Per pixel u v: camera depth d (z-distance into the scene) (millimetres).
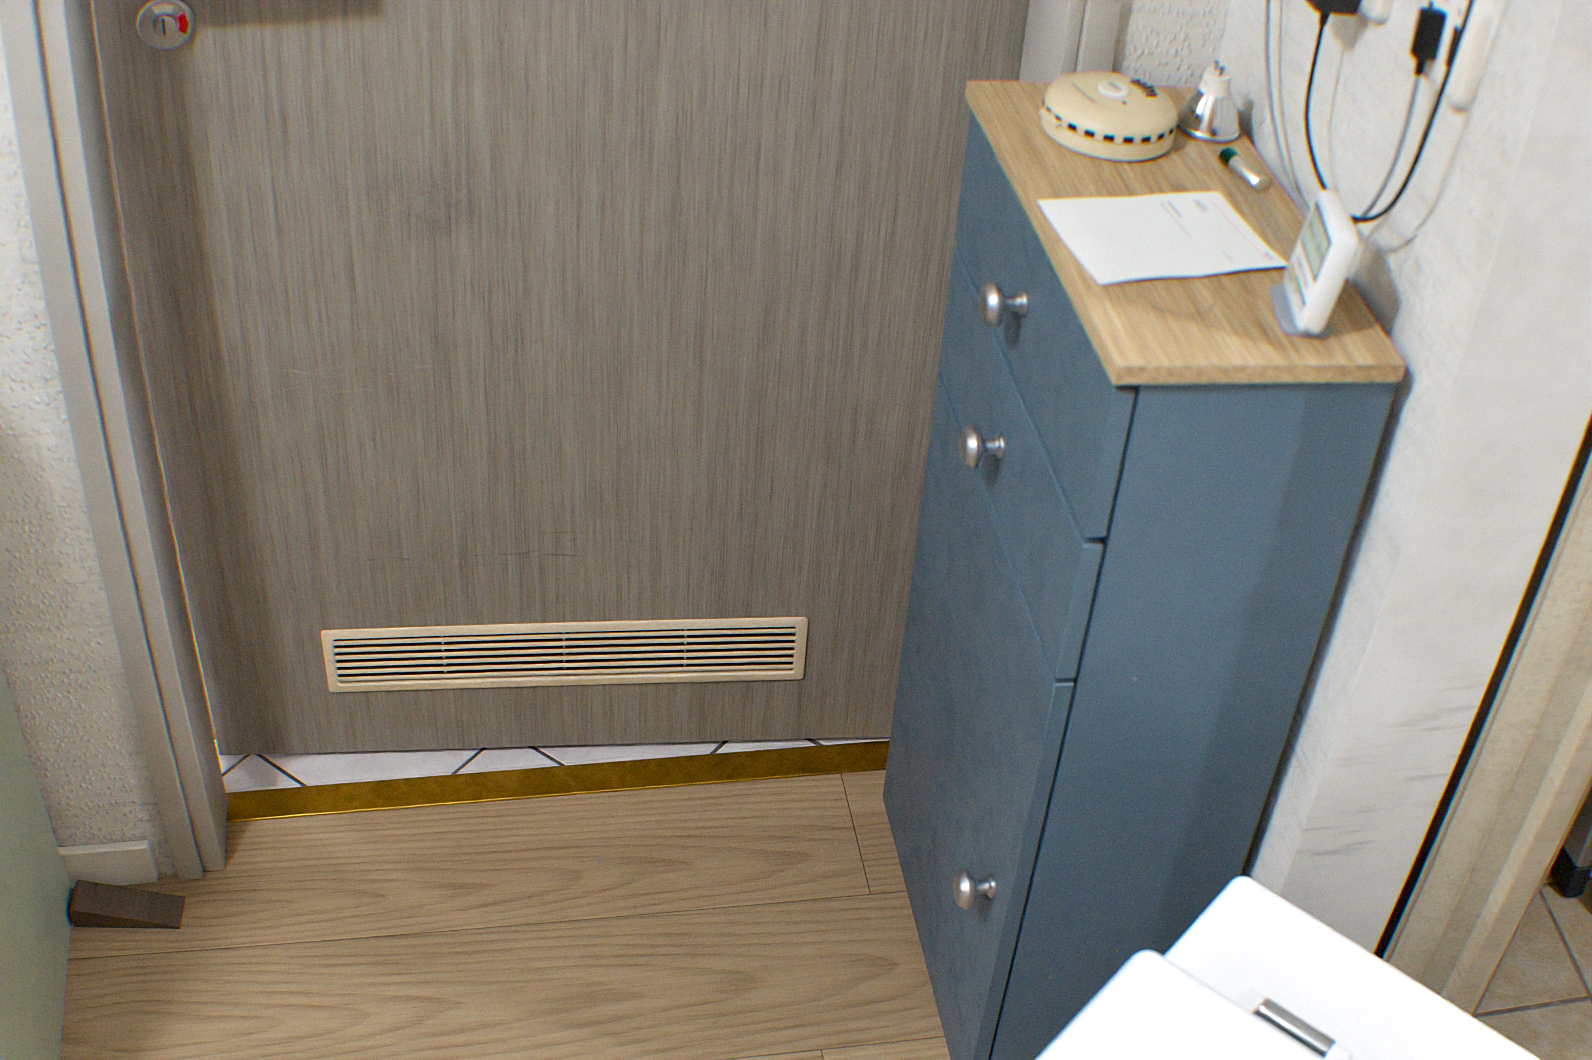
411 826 2082
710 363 1809
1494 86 1081
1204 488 1287
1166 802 1526
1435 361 1214
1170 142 1400
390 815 2091
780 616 2057
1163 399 1225
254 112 1553
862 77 1598
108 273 1497
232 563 1922
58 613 1723
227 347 1730
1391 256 1256
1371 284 1292
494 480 1885
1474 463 1247
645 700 2129
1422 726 1442
